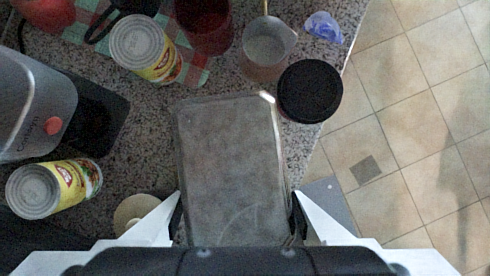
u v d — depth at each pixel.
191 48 0.436
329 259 0.054
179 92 0.437
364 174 1.333
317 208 0.132
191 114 0.131
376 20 1.342
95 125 0.420
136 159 0.435
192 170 0.129
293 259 0.054
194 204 0.128
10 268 0.302
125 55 0.336
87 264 0.051
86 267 0.051
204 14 0.434
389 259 0.077
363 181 1.332
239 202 0.129
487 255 1.327
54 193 0.336
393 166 1.333
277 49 0.434
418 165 1.333
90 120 0.420
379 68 1.339
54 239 0.382
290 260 0.054
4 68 0.252
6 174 0.435
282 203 0.129
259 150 0.131
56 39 0.438
